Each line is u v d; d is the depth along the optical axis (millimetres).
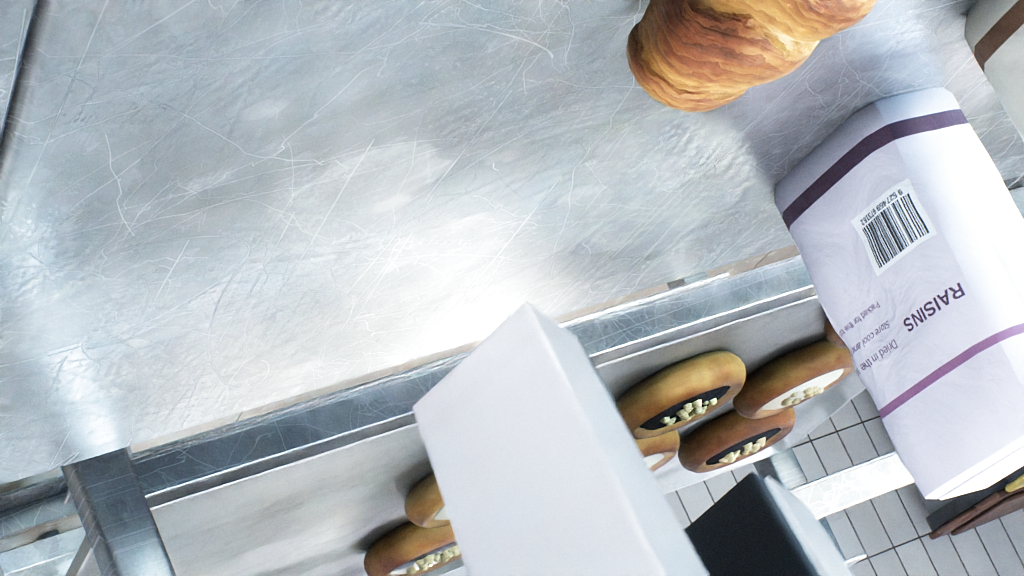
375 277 761
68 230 604
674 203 833
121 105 544
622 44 653
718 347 1210
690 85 611
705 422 1405
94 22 497
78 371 719
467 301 837
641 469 146
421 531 1284
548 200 763
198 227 644
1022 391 787
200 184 614
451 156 680
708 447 1401
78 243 616
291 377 831
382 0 552
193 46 531
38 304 647
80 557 999
